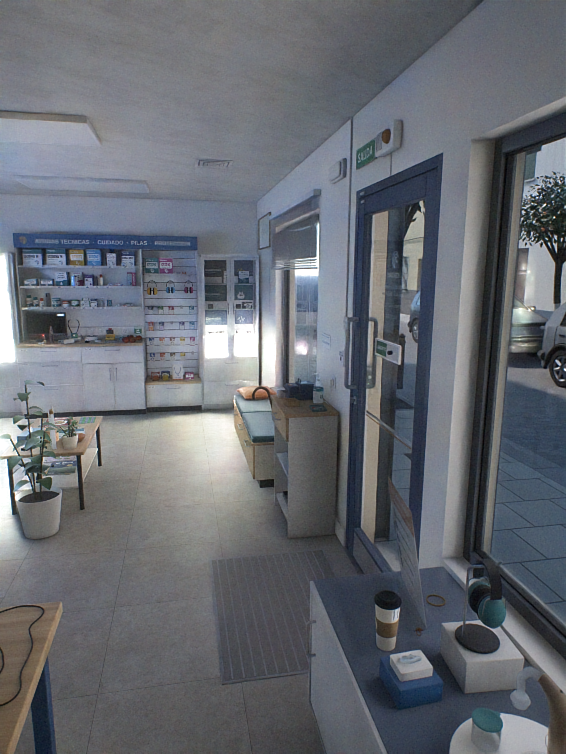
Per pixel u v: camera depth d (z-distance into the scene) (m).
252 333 6.709
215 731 2.056
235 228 6.827
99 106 2.884
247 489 4.341
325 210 3.666
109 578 3.072
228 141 3.640
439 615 1.813
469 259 1.915
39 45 2.106
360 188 2.953
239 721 2.102
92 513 3.892
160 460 4.990
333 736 1.767
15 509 3.864
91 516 3.844
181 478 4.561
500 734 1.256
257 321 6.685
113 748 1.979
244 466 4.853
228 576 3.094
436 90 2.064
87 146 3.817
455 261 1.961
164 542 3.484
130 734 2.040
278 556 3.317
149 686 2.276
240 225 6.832
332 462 3.505
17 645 1.307
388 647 1.638
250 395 5.412
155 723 2.090
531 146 1.687
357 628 1.744
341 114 2.997
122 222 6.556
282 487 4.035
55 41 2.068
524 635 1.686
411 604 1.872
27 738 2.019
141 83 2.525
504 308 1.978
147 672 2.355
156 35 2.009
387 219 3.092
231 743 2.004
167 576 3.096
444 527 2.110
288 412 3.415
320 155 3.750
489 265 1.904
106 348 6.285
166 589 2.970
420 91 2.199
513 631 1.705
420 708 1.426
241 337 7.087
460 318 1.952
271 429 4.482
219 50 2.141
